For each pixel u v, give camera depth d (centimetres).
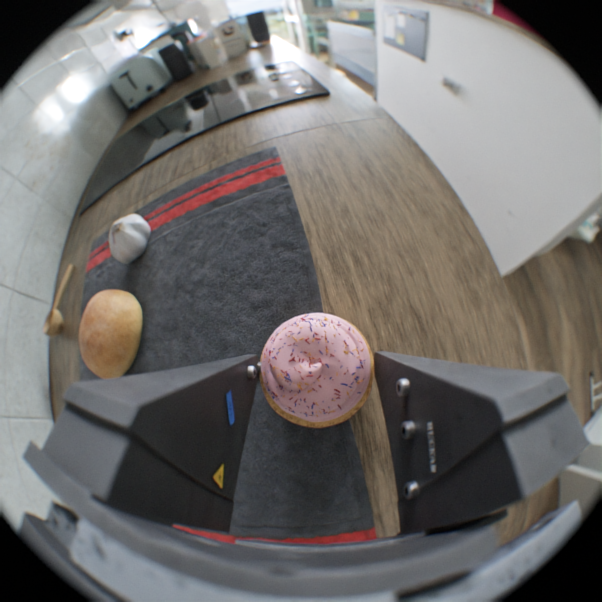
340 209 18.1
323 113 22.9
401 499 5.5
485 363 12.6
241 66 37.5
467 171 92.1
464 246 15.2
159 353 17.3
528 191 54.9
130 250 18.3
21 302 18.1
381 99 138.8
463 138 81.0
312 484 12.4
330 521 11.2
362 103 22.6
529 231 63.0
